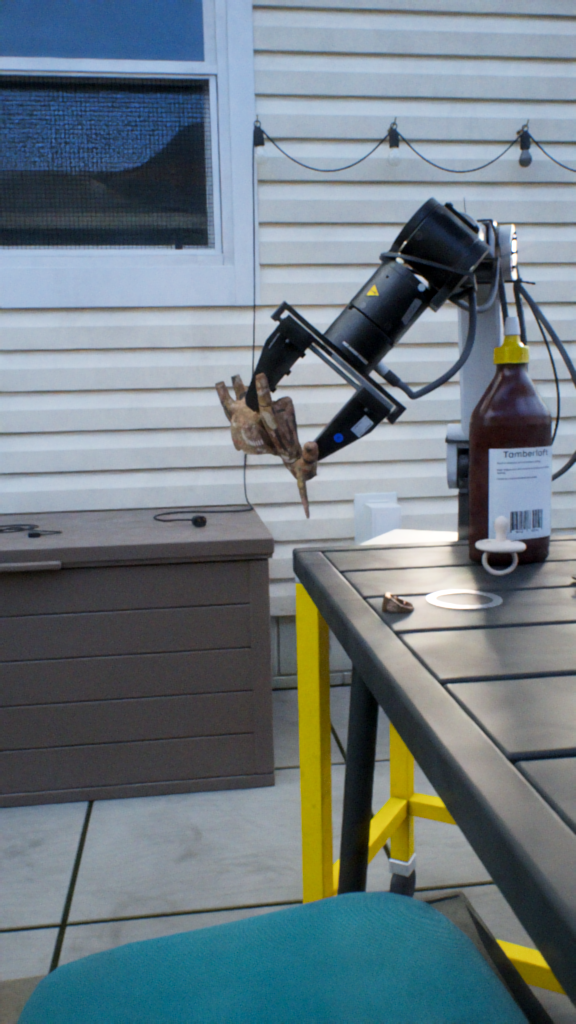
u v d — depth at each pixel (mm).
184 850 1667
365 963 596
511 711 439
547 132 2443
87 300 2340
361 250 2420
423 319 2471
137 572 1829
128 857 1647
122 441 2412
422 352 2489
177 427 2421
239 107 2323
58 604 1817
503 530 751
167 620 1851
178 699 1878
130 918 1457
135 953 633
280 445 781
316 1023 544
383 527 2394
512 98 2419
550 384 2554
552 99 2435
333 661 2599
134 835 1729
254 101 2327
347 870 927
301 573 853
